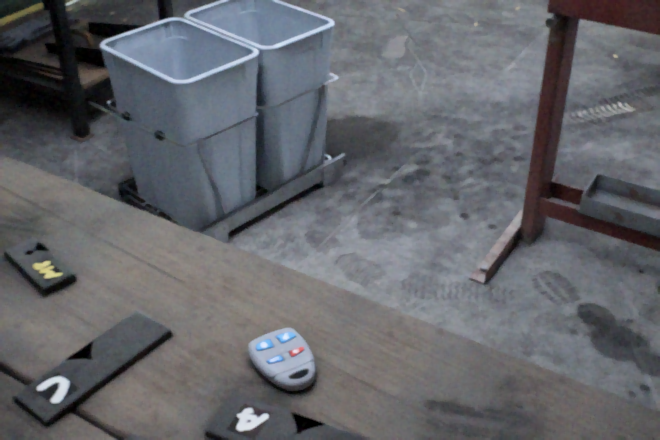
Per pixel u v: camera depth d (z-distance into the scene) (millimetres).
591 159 2519
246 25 2401
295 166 2312
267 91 2109
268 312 663
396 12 3557
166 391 592
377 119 2744
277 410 569
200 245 738
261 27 2391
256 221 2260
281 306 669
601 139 2622
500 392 588
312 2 3668
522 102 2840
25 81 2670
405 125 2708
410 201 2335
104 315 661
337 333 642
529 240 2158
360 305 669
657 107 2804
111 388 595
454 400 583
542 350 1834
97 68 2679
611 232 2010
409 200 2339
